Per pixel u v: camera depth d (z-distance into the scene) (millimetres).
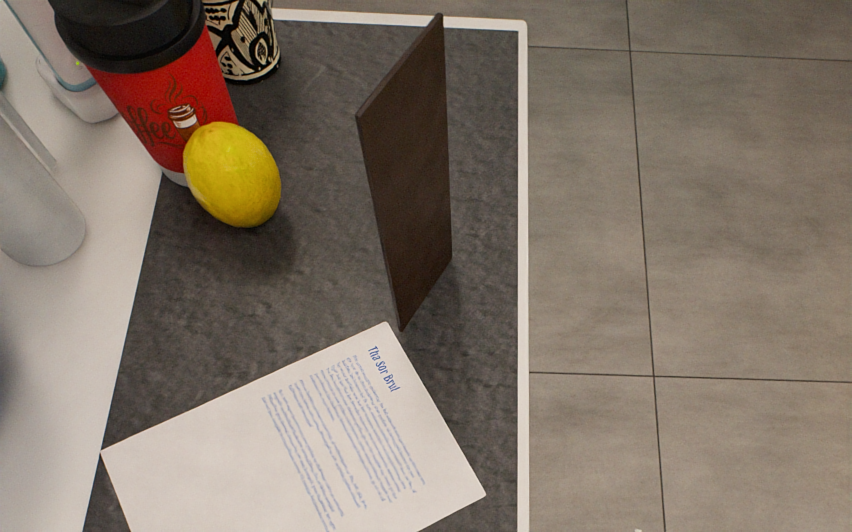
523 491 390
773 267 1338
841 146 1449
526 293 435
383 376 409
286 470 387
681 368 1255
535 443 1195
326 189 455
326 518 379
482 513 384
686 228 1362
